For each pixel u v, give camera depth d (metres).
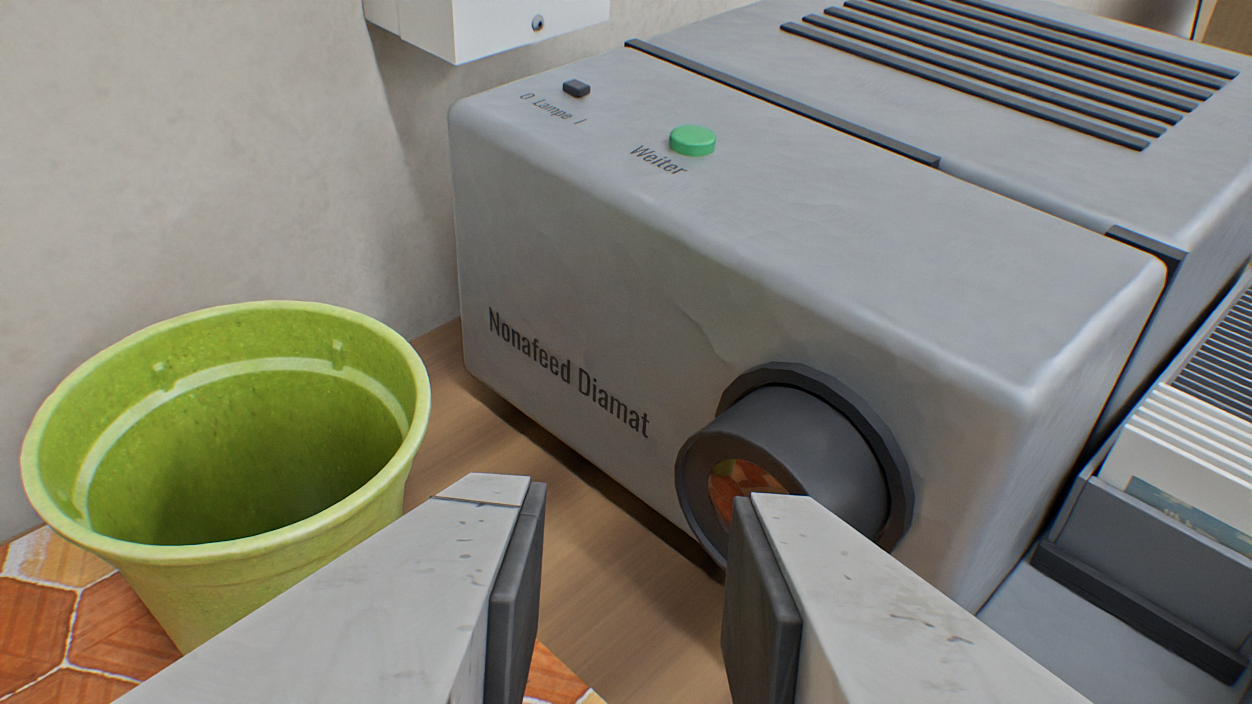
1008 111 0.313
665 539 0.322
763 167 0.272
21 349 0.309
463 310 0.343
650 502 0.311
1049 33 0.372
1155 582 0.270
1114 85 0.332
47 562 0.298
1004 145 0.292
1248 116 0.320
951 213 0.256
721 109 0.302
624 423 0.301
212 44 0.308
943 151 0.288
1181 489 0.258
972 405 0.204
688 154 0.274
